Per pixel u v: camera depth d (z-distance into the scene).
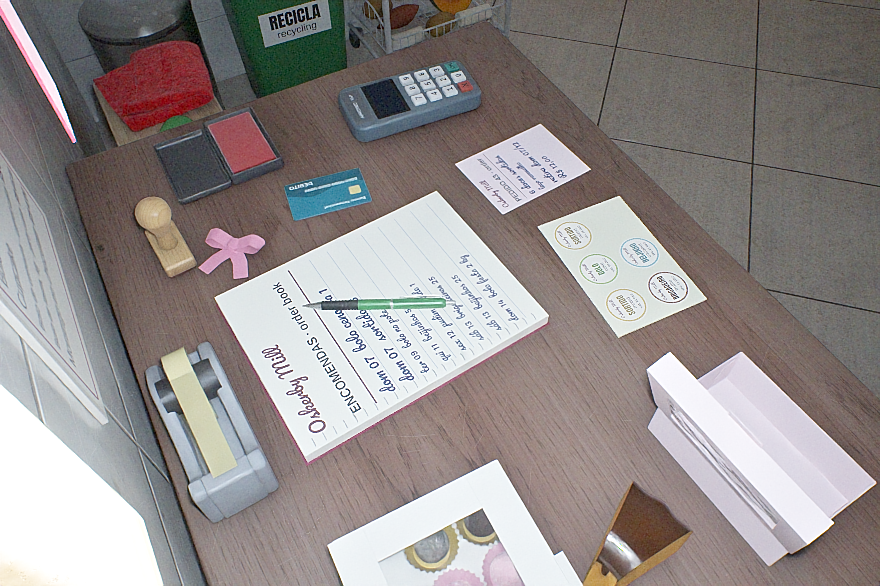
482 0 2.347
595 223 0.732
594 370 0.631
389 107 0.807
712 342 0.647
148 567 0.083
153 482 0.569
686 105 2.024
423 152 0.799
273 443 0.594
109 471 0.452
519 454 0.585
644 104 2.029
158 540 0.498
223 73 2.098
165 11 1.641
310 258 0.692
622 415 0.605
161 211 0.656
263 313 0.655
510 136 0.812
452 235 0.707
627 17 2.281
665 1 2.331
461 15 2.032
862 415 0.602
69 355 0.458
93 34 1.621
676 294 0.676
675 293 0.677
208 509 0.528
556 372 0.630
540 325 0.655
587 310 0.669
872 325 1.579
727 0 2.330
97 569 0.066
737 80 2.087
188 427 0.579
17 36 0.121
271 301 0.662
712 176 1.857
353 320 0.649
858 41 2.192
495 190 0.762
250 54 1.797
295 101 0.853
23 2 1.424
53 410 0.393
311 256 0.694
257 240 0.706
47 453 0.066
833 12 2.284
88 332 0.584
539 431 0.597
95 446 0.445
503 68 0.886
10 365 0.356
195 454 0.557
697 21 2.263
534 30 2.245
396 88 0.827
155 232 0.670
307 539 0.547
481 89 0.862
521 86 0.865
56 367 0.423
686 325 0.658
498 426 0.600
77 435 0.417
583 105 2.030
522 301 0.659
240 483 0.526
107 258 0.713
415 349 0.630
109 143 1.959
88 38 1.675
